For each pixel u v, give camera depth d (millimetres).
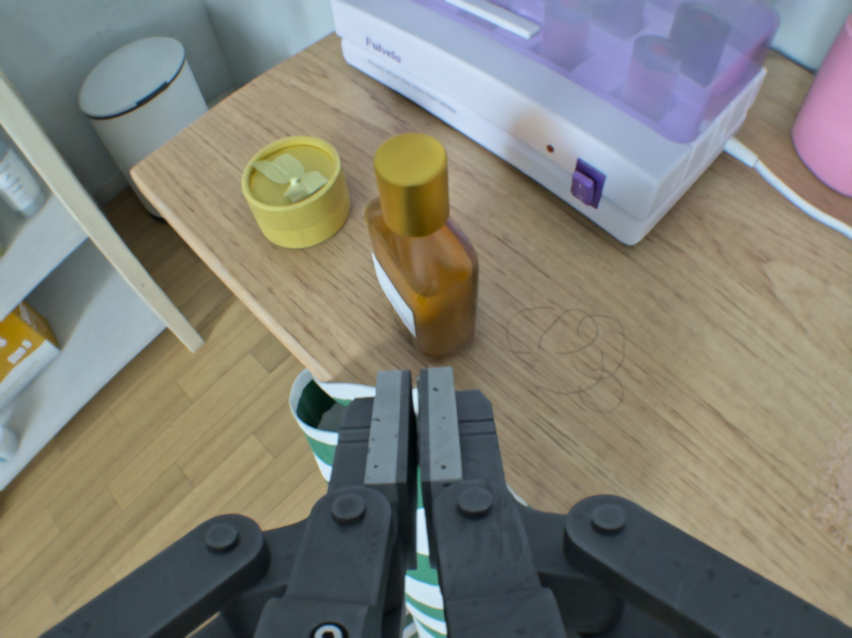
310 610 58
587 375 264
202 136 363
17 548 935
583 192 272
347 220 317
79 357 986
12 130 556
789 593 55
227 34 1258
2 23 869
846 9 332
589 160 264
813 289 276
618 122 258
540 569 72
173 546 73
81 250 1116
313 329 285
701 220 303
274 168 299
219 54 1356
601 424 252
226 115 372
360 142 346
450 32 301
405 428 98
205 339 1146
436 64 302
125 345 992
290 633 55
